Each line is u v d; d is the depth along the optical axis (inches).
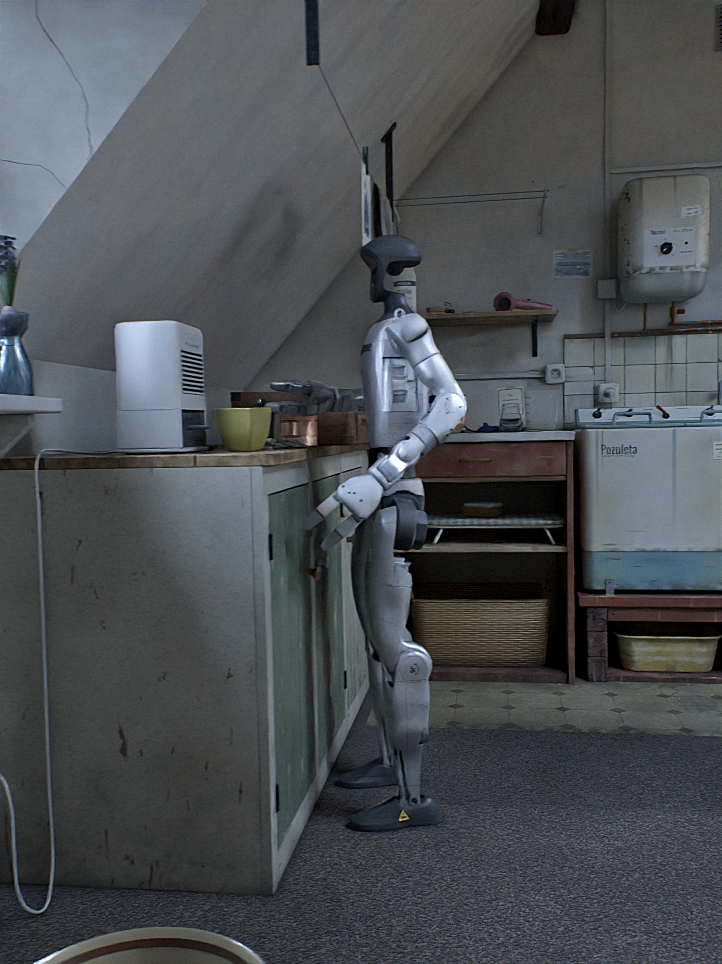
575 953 59.71
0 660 69.73
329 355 143.21
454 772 90.91
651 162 134.57
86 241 71.85
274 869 68.13
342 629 100.07
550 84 135.90
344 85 91.57
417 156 131.24
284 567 72.63
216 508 66.53
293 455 72.70
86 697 68.92
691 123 133.46
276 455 66.94
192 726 67.87
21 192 65.05
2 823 70.56
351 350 142.66
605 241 135.78
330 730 92.05
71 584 68.52
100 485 67.70
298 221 109.17
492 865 71.65
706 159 133.47
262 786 67.38
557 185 136.66
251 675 66.96
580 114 135.56
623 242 128.01
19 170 64.96
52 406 64.04
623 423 129.51
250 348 131.24
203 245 91.08
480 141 137.85
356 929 62.98
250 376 142.50
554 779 88.66
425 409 79.04
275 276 116.97
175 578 67.32
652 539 119.79
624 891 67.41
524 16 125.59
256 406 97.52
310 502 83.23
